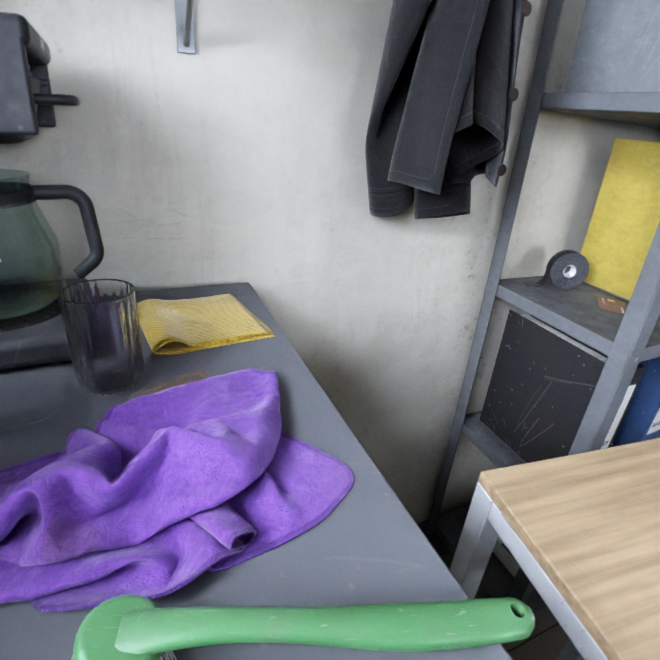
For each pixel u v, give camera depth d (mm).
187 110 598
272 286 770
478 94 582
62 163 565
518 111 815
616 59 681
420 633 219
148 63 555
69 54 517
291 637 204
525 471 492
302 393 444
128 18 525
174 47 559
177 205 648
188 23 522
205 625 198
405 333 946
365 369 945
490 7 546
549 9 727
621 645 319
